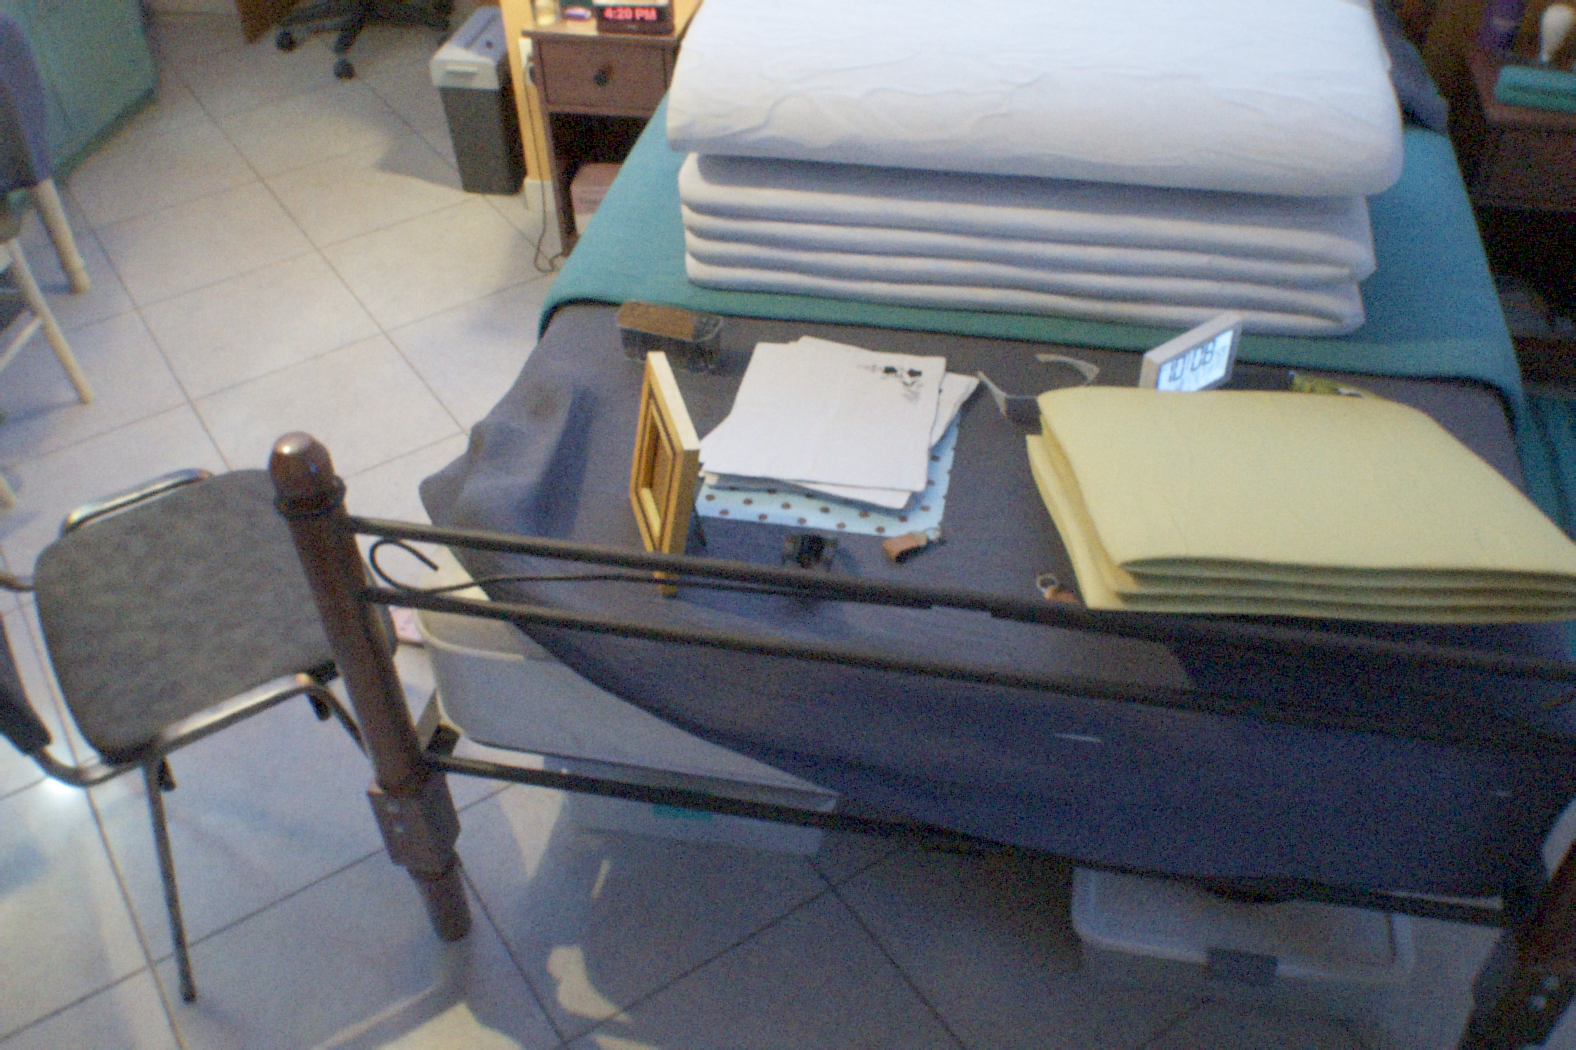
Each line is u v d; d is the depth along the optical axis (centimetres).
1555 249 316.6
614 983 204.2
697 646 157.4
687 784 211.6
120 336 330.9
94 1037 199.6
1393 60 253.1
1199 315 202.3
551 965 206.6
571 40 301.3
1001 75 193.9
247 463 294.5
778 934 209.5
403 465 292.7
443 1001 202.7
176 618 194.8
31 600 265.9
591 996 202.8
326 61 441.3
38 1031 200.4
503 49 354.1
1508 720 141.5
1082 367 196.5
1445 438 173.4
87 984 205.8
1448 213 225.5
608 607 168.5
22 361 324.5
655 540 170.7
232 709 178.8
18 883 219.1
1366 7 263.8
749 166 209.9
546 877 217.9
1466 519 149.5
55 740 240.4
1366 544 143.1
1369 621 163.7
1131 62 194.1
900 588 145.9
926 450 185.6
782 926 210.5
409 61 439.3
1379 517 148.8
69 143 383.1
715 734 166.4
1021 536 176.0
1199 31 201.0
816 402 193.5
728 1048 196.4
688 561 149.6
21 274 289.9
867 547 175.3
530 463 181.0
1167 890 196.5
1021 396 197.1
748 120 196.5
